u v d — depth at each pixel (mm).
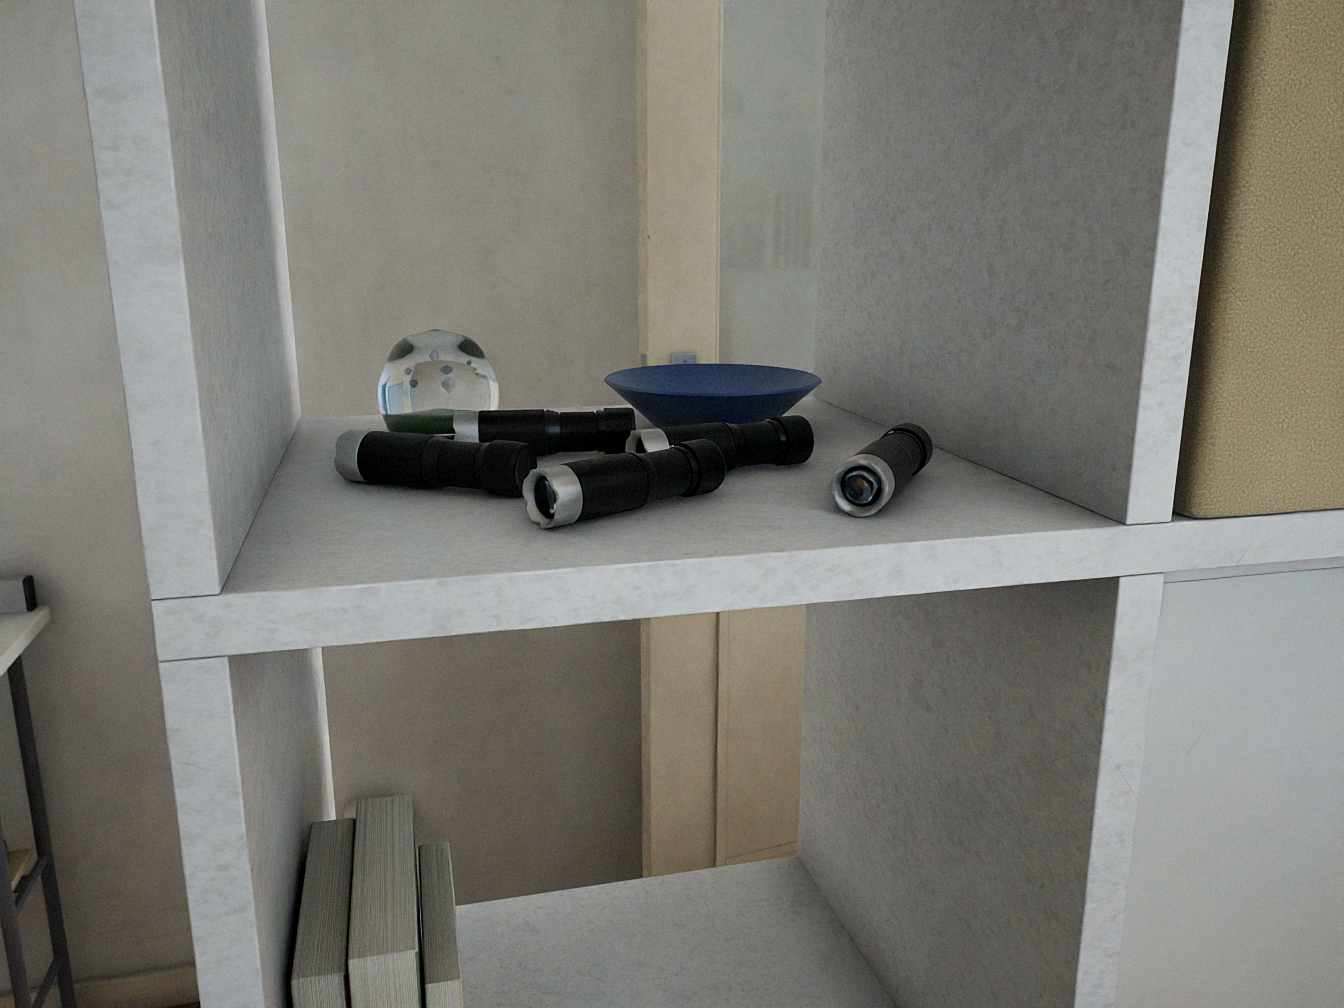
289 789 511
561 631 1874
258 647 367
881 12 629
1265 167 416
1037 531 435
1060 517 456
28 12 1468
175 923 1830
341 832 548
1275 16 402
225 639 364
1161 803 511
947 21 557
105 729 1724
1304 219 426
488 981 720
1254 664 504
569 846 1980
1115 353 442
